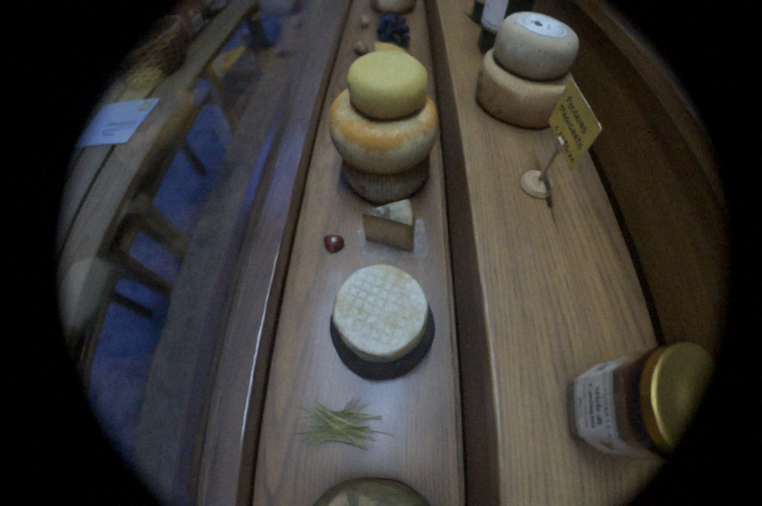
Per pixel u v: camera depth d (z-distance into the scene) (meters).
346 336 0.284
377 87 0.335
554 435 0.218
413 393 0.360
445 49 0.486
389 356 0.281
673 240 0.248
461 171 0.367
